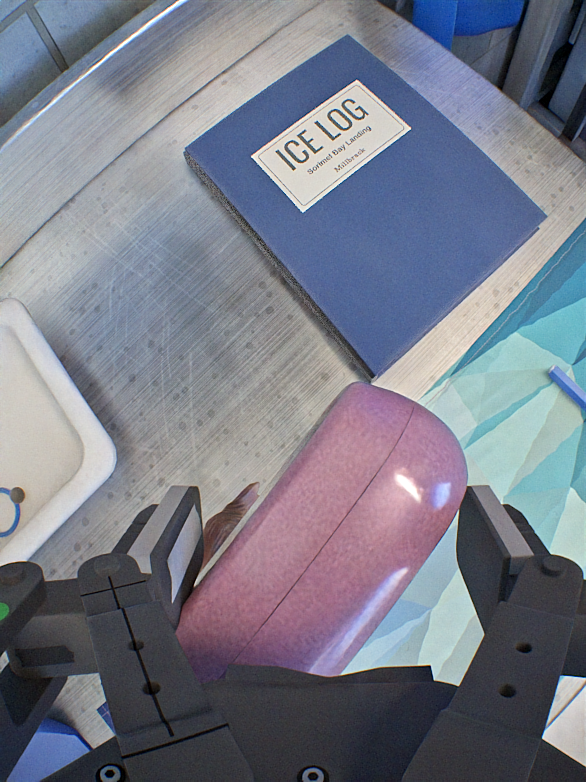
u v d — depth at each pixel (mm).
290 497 118
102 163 450
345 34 477
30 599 85
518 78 500
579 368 380
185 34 408
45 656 87
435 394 384
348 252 397
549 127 1152
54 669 89
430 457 119
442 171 408
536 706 54
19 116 361
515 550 100
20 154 375
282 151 424
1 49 363
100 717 344
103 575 92
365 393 129
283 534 115
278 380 397
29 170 393
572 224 410
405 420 124
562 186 419
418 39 470
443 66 459
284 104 437
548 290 396
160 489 383
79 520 382
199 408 396
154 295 422
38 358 368
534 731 50
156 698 58
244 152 427
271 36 484
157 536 109
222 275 421
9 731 72
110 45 371
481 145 434
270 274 418
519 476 364
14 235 429
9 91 400
